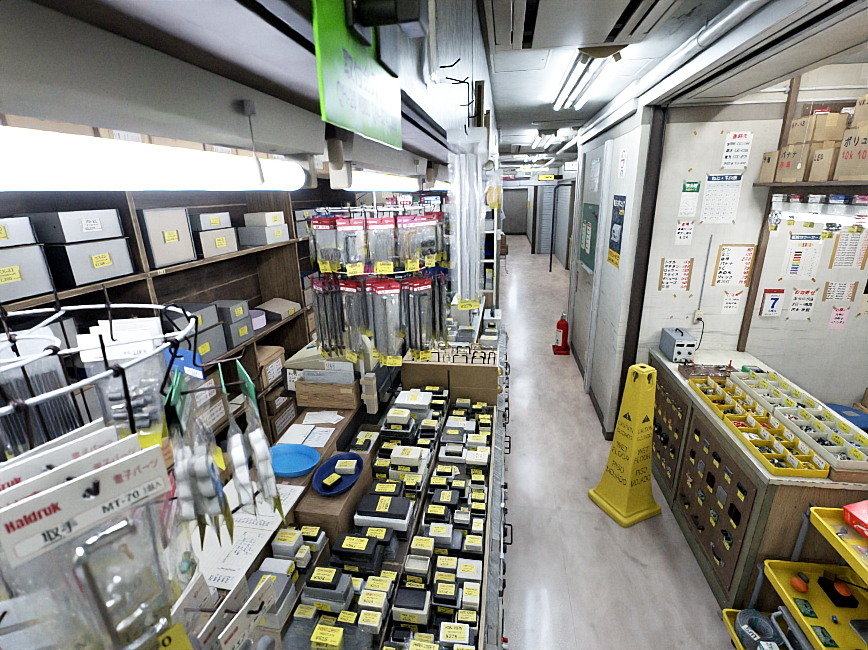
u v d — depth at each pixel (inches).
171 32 9.69
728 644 67.12
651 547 86.52
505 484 74.97
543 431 130.21
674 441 96.26
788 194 90.22
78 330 51.41
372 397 68.39
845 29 50.04
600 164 143.91
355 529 53.94
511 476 110.00
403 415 65.86
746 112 93.07
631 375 88.54
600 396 136.00
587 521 94.09
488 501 58.36
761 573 63.65
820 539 63.07
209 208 91.66
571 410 142.11
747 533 66.61
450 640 38.81
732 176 97.59
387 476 62.27
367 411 69.45
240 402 87.54
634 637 68.95
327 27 10.00
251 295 108.07
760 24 50.89
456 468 66.68
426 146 34.18
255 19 8.92
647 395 87.45
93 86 9.32
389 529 48.87
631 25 63.14
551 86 103.99
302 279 110.47
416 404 73.30
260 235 92.60
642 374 85.79
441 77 28.35
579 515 95.93
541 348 198.93
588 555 85.21
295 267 106.95
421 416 74.49
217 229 76.98
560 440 125.21
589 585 78.62
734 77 71.61
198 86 12.40
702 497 81.64
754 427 72.64
